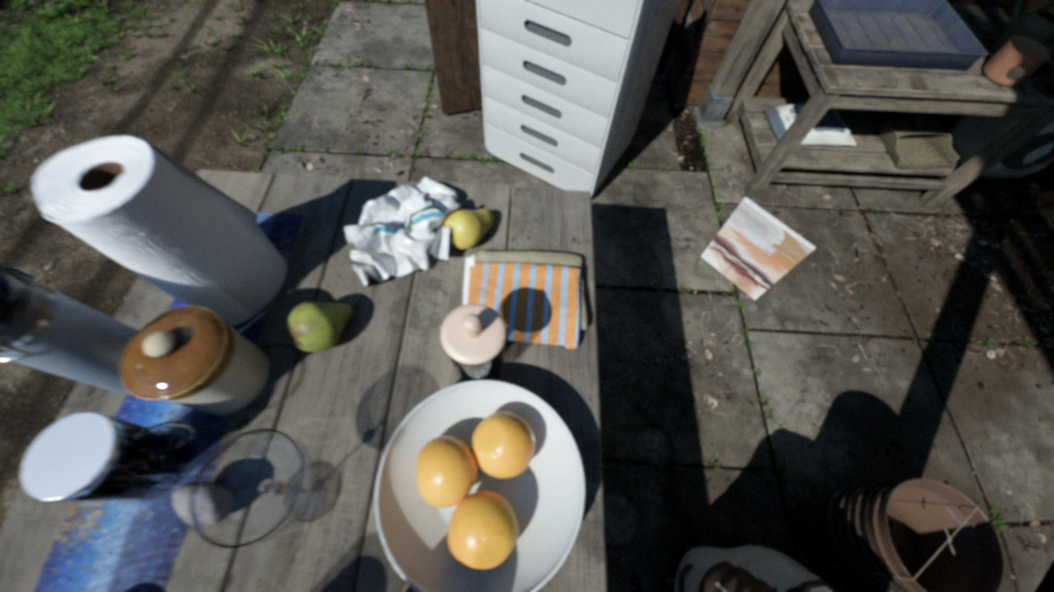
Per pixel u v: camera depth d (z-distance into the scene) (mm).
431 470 498
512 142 1767
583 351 665
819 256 1689
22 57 2173
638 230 1733
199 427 597
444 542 519
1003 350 1503
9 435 1305
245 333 667
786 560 938
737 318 1548
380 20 2420
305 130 1974
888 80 1360
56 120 1974
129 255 487
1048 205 1838
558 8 1215
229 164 1861
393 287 713
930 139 1789
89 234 448
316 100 2077
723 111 1970
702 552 1093
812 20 1511
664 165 1911
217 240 565
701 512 1239
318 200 800
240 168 1857
